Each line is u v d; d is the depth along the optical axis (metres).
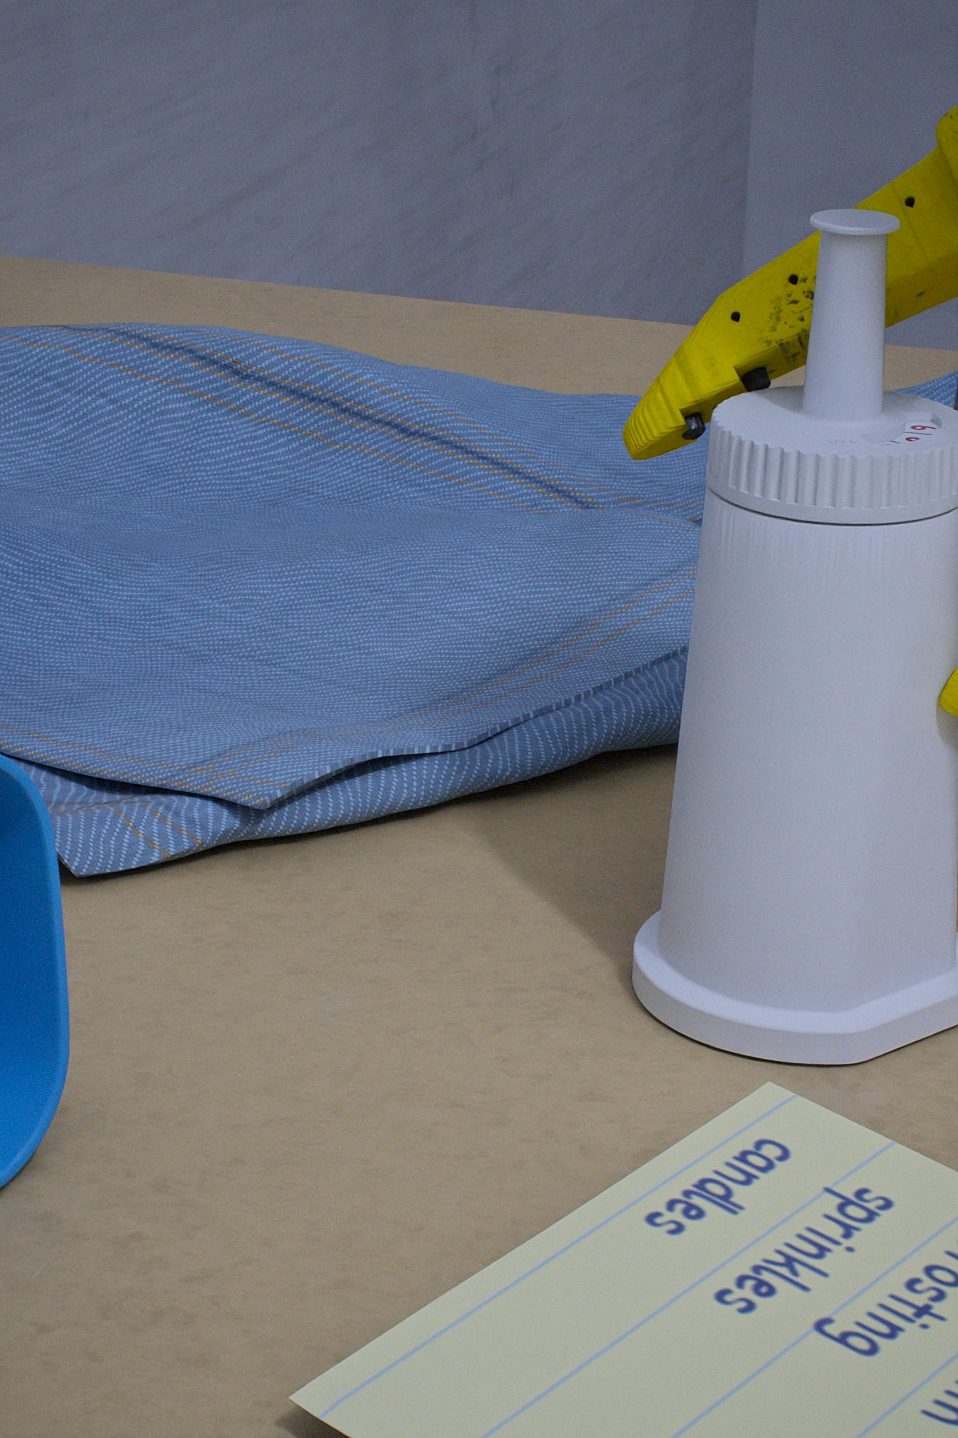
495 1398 0.396
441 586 0.650
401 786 0.566
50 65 1.096
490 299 1.633
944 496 0.471
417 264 1.510
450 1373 0.399
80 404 0.747
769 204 2.189
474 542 0.667
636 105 1.870
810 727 0.475
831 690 0.473
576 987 0.510
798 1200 0.443
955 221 0.480
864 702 0.474
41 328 0.758
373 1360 0.400
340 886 0.544
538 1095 0.477
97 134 1.140
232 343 0.746
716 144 2.082
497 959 0.519
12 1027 0.454
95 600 0.644
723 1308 0.418
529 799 0.581
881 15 2.127
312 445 0.734
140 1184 0.450
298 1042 0.490
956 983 0.500
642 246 1.927
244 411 0.741
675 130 1.970
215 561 0.662
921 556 0.470
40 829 0.440
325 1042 0.491
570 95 1.730
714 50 2.042
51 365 0.750
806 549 0.467
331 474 0.727
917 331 2.188
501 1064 0.485
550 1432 0.391
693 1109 0.474
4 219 1.075
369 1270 0.430
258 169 1.296
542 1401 0.397
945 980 0.501
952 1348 0.415
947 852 0.493
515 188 1.652
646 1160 0.460
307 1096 0.475
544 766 0.579
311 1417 0.398
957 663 0.484
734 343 0.490
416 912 0.535
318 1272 0.429
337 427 0.734
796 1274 0.427
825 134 2.163
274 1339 0.414
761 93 2.166
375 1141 0.463
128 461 0.739
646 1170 0.446
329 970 0.514
